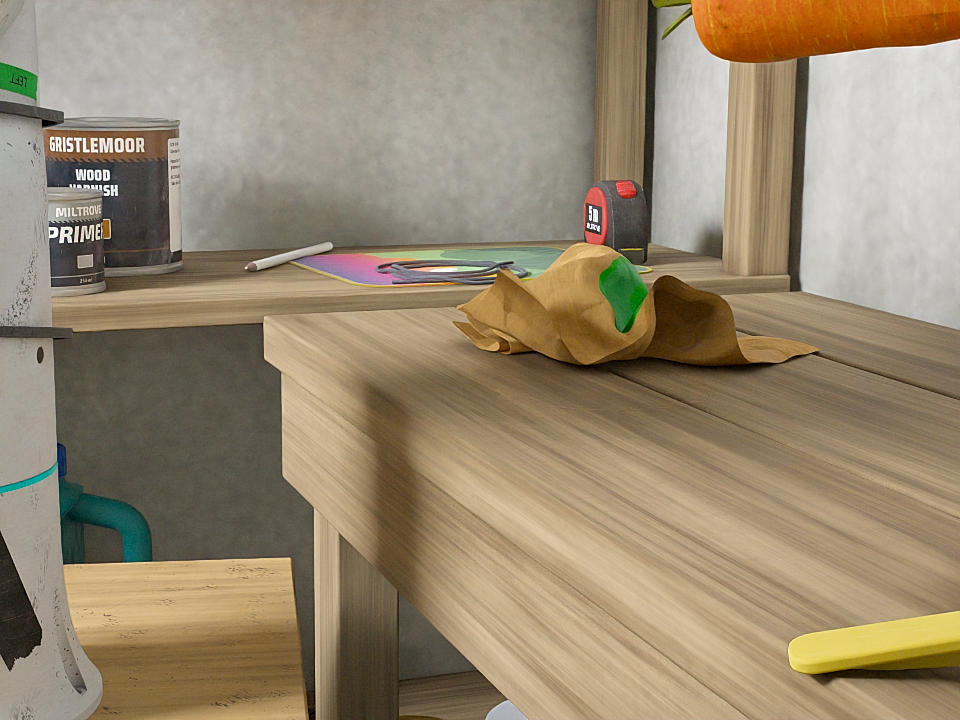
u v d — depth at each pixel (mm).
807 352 998
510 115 1523
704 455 737
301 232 1472
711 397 869
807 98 1286
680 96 1485
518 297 951
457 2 1486
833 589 550
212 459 1480
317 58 1450
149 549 1290
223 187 1440
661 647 573
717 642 534
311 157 1464
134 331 1435
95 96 1389
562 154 1548
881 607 532
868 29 633
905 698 455
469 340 1037
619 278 1015
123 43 1389
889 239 1193
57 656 784
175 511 1476
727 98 1405
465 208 1523
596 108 1533
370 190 1488
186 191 1430
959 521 634
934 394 882
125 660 867
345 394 943
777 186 1286
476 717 1479
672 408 838
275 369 1486
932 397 874
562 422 802
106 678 842
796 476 701
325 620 1122
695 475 701
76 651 806
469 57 1499
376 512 914
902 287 1181
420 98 1490
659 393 876
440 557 813
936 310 1145
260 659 871
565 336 983
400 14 1469
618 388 888
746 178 1279
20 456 754
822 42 644
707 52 1434
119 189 1239
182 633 909
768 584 555
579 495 667
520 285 938
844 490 679
